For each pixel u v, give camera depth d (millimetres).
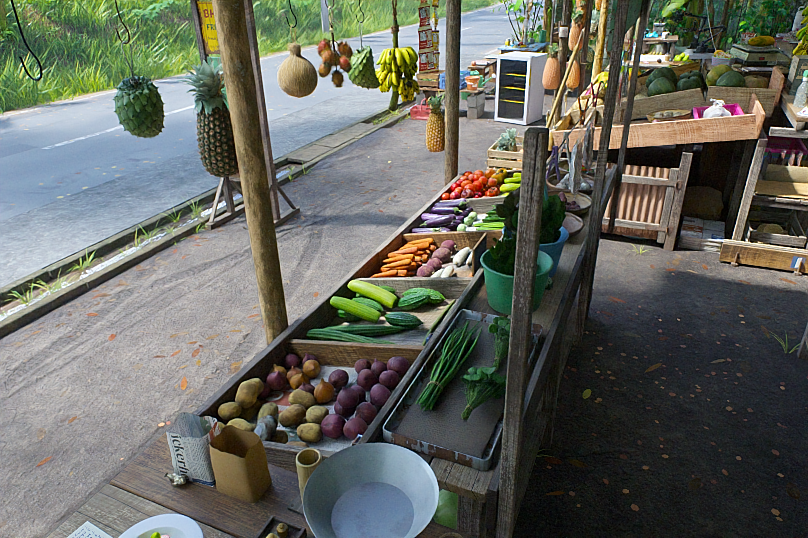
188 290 3811
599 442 2506
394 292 2158
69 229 4613
